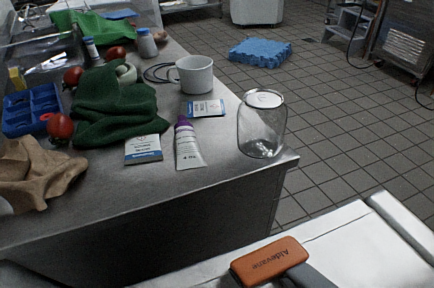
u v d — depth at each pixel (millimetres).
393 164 1632
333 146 1765
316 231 452
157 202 507
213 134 639
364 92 2213
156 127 635
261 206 708
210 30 3287
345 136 1831
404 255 409
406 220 460
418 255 421
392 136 1816
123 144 624
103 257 601
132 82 756
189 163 566
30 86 843
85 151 611
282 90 2254
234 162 574
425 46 1942
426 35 1894
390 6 2038
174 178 548
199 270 410
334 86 2286
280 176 627
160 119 654
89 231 492
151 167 571
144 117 653
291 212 1422
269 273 366
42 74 899
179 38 3136
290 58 2675
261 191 642
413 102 2102
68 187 528
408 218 463
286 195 1502
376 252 417
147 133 632
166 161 582
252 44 2680
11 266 505
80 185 540
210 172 556
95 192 526
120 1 1590
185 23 3514
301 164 1663
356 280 386
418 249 424
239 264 376
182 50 977
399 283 376
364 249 422
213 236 740
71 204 506
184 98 750
